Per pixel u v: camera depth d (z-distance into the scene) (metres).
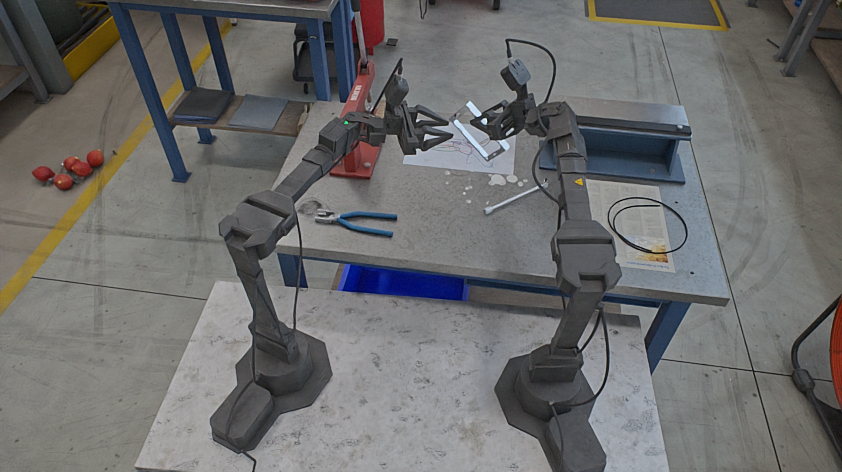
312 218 1.432
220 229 0.993
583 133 1.592
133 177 2.753
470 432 1.218
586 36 3.761
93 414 1.925
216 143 2.940
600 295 0.947
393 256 1.348
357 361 1.333
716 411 1.958
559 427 1.132
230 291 1.469
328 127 1.133
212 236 2.492
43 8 3.226
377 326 1.400
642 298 1.392
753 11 4.037
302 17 2.076
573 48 3.651
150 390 1.988
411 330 1.393
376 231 1.389
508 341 1.375
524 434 1.216
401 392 1.280
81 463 1.813
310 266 2.382
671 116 1.556
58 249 2.431
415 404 1.260
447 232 1.404
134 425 1.900
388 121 1.202
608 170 1.557
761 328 2.194
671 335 1.458
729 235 2.531
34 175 2.680
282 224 1.009
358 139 1.226
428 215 1.444
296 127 2.536
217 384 1.288
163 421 1.227
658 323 1.448
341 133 1.132
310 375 1.294
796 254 2.458
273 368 1.224
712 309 2.253
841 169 2.853
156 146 2.918
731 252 2.462
